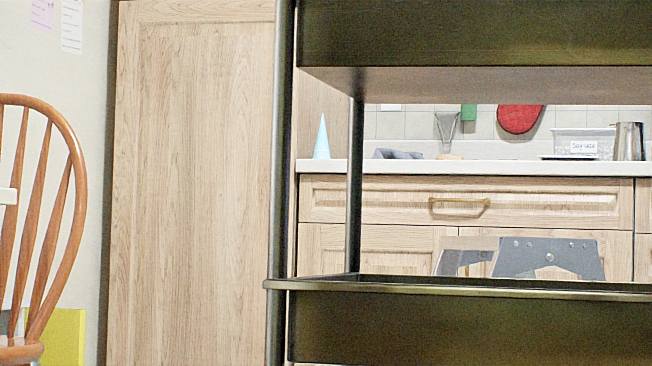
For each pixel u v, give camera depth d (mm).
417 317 1595
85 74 4074
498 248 2483
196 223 4022
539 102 1971
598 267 2512
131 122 4108
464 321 1582
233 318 3969
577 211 3668
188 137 4045
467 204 3763
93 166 4129
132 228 4090
